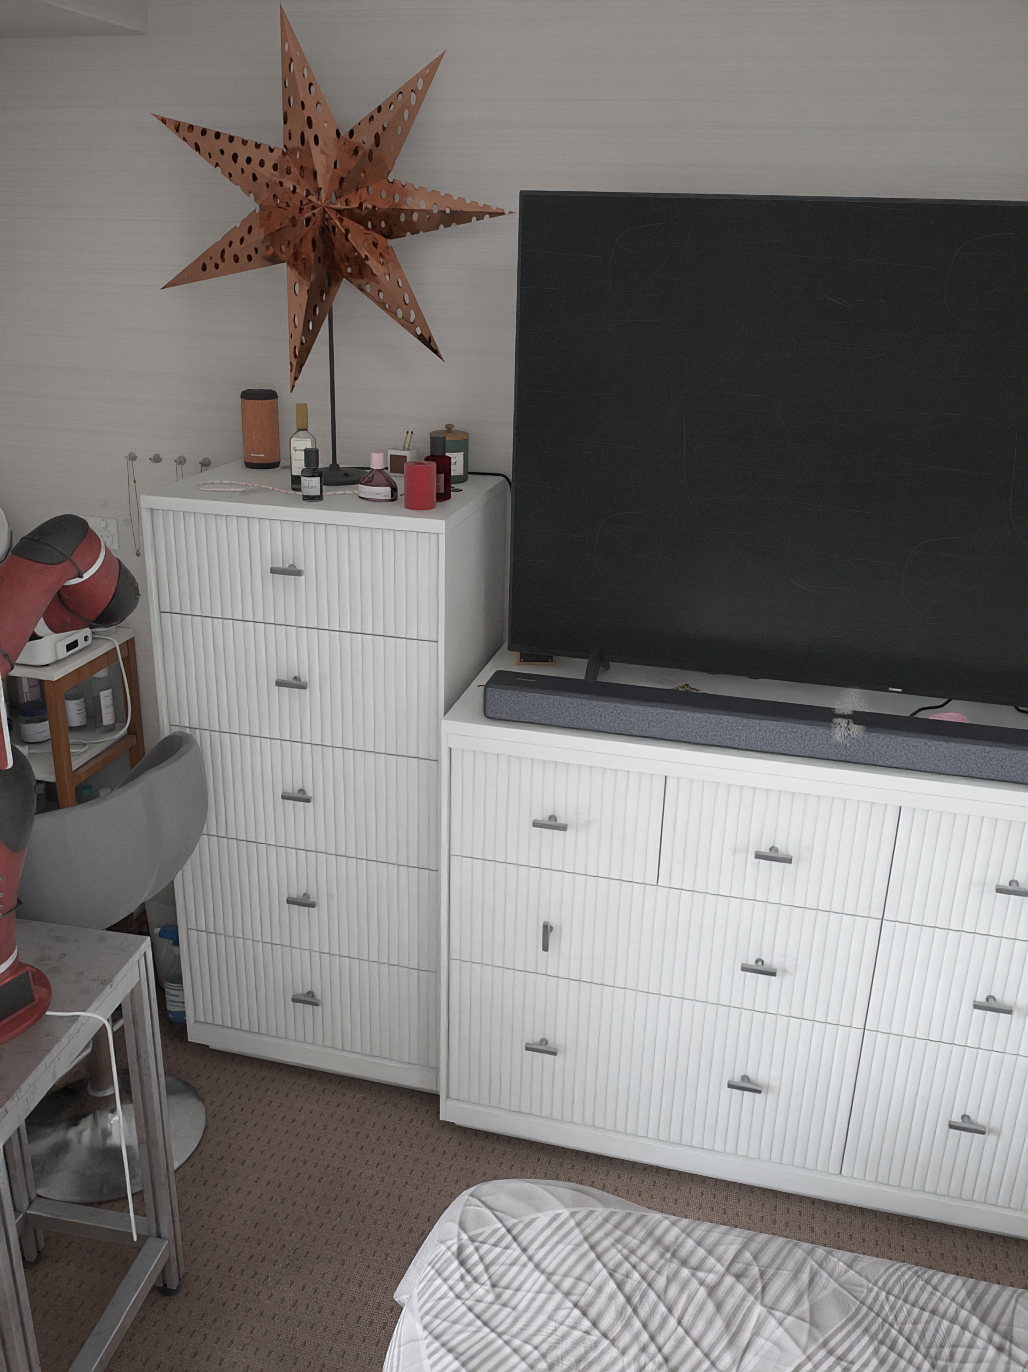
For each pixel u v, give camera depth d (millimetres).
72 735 2791
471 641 2288
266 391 2395
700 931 2099
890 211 1824
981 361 1864
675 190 2164
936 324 1862
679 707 1970
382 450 2481
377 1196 2267
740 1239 1458
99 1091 2335
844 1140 2175
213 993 2545
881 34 1997
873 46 2006
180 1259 2036
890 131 2044
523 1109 2337
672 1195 2289
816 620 2073
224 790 2354
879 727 1903
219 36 2275
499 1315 1329
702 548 2081
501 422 2396
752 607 2094
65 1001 1653
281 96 2284
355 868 2340
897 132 2042
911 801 1903
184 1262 2106
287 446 2532
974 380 1876
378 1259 2126
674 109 2118
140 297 2500
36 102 2411
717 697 2010
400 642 2142
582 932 2164
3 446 2710
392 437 2466
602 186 2194
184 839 2126
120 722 2866
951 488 1941
